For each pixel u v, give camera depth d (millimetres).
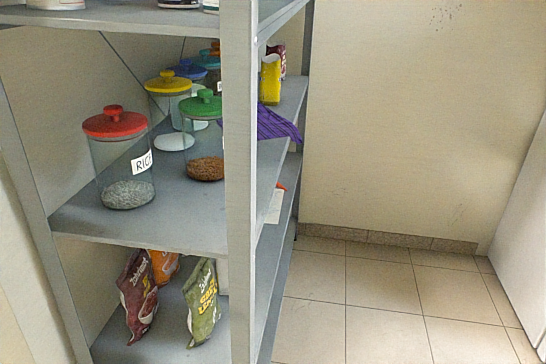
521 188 1671
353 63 1614
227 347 882
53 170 717
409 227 1972
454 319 1620
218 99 792
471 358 1455
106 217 691
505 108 1611
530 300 1511
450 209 1886
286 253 1748
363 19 1525
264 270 1110
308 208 2007
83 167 806
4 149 575
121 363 836
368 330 1551
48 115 688
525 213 1617
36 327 718
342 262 1904
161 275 1006
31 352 713
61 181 742
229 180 543
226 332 918
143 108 1040
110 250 951
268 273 1100
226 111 492
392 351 1469
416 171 1814
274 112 1184
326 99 1708
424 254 1981
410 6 1477
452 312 1649
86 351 806
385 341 1508
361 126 1745
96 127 640
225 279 984
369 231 2010
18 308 668
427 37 1522
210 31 449
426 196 1871
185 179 822
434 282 1805
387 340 1512
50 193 716
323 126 1773
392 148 1775
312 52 1617
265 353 1293
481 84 1578
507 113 1620
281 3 765
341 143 1801
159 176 829
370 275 1831
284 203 1424
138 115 697
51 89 688
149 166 706
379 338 1519
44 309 734
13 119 546
